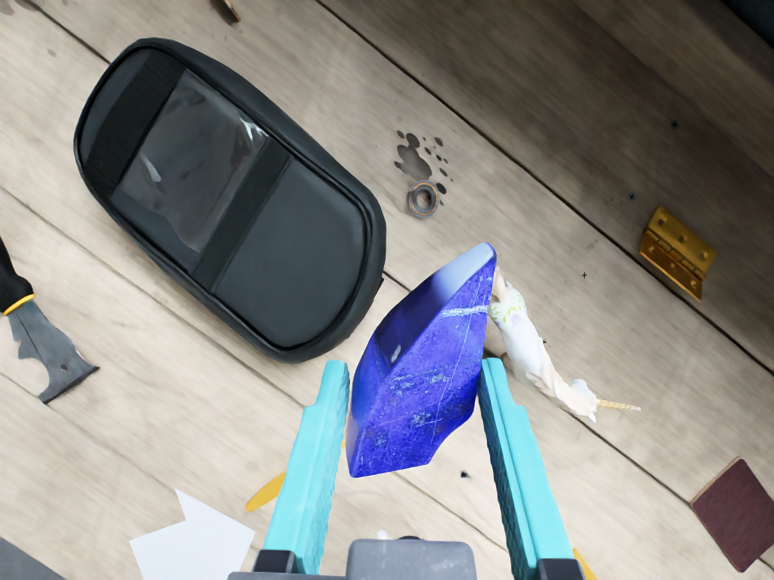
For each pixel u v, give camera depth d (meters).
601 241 0.383
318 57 0.362
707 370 0.400
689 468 0.413
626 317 0.393
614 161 0.374
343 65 0.363
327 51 0.361
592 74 0.365
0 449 0.408
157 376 0.399
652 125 0.370
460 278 0.163
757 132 0.340
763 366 0.405
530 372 0.322
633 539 0.423
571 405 0.299
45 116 0.368
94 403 0.402
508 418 0.167
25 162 0.373
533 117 0.369
